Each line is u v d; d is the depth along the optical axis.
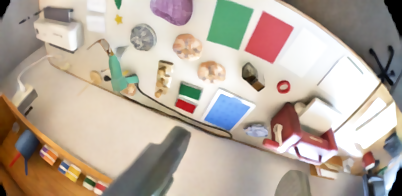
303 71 0.450
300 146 0.469
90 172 0.336
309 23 0.351
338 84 0.429
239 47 0.463
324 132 0.514
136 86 0.681
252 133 0.634
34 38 0.741
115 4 0.439
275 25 0.388
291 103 0.545
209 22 0.435
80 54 0.632
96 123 0.640
